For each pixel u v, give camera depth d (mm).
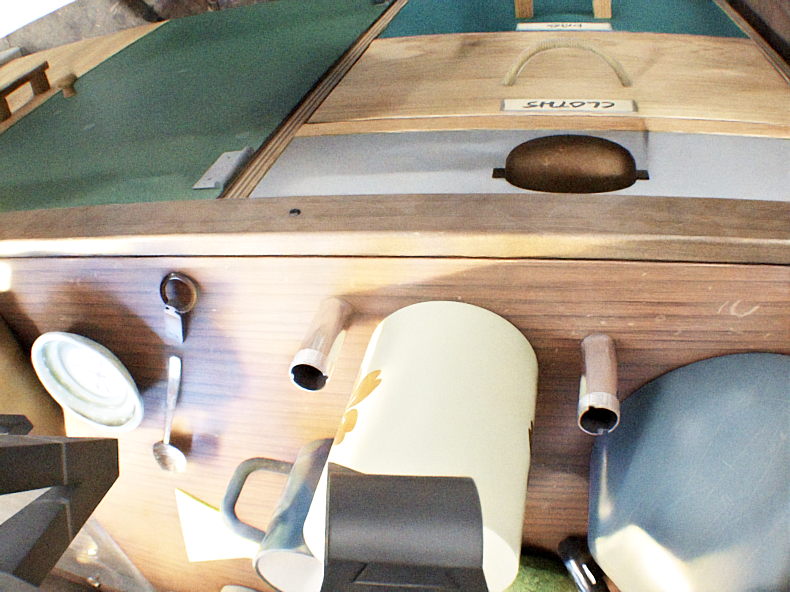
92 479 138
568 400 365
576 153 400
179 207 376
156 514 576
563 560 442
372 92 597
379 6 893
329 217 340
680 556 277
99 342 426
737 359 310
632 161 405
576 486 413
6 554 108
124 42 1032
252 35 865
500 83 577
